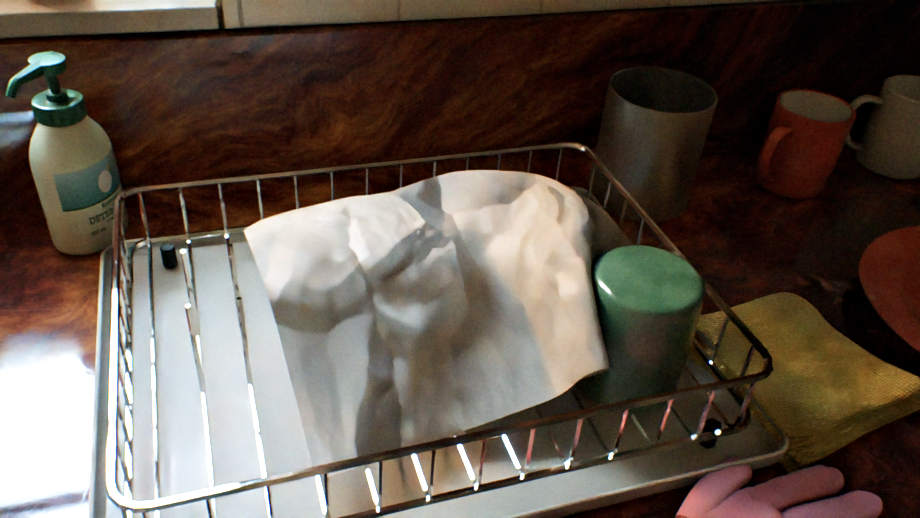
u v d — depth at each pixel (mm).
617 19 844
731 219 835
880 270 747
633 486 533
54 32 688
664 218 815
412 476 543
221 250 726
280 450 553
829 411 606
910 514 553
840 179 918
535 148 761
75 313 652
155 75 729
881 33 971
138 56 714
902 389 626
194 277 661
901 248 779
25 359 609
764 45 926
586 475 553
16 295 665
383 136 840
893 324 682
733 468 552
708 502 528
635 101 843
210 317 655
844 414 603
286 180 834
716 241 800
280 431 566
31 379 593
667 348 535
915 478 579
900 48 996
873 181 919
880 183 917
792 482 549
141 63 719
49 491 519
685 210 842
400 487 535
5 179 744
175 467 536
